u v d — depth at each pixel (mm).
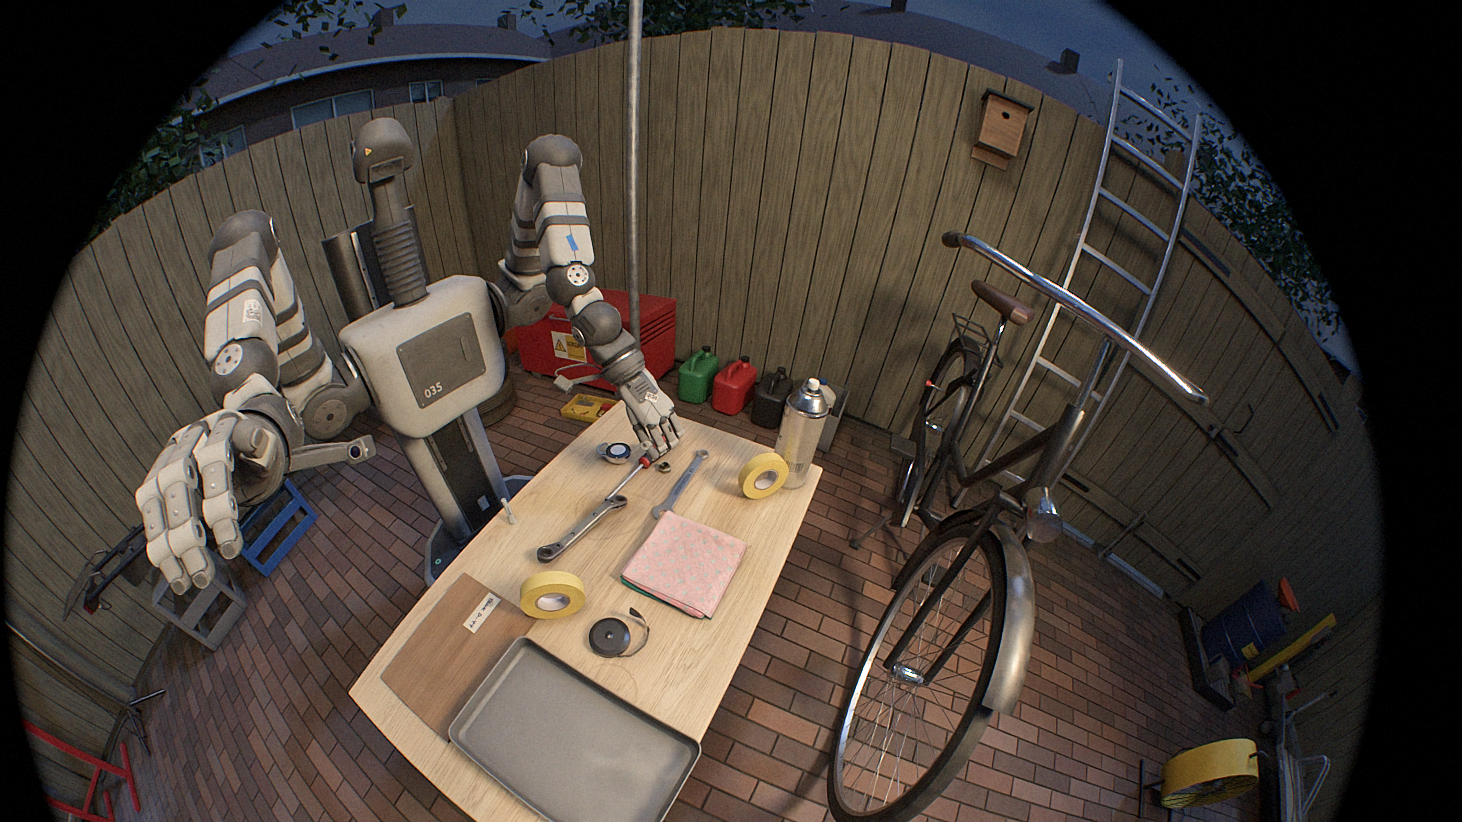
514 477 1178
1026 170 641
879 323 1451
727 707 1044
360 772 808
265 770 712
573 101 1032
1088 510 1415
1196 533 1007
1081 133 387
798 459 605
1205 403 235
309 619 1063
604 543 575
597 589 529
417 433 566
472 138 1258
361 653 1027
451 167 1386
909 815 461
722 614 518
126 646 577
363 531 1322
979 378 854
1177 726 891
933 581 1107
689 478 655
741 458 703
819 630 1197
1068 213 662
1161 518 1135
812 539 1411
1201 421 726
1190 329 569
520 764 386
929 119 685
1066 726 976
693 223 1440
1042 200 691
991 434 1301
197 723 696
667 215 1447
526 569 541
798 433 566
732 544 559
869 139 857
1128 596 1343
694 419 1798
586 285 425
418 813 781
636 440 719
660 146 1166
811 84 750
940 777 430
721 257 1531
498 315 585
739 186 1224
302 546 1253
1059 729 973
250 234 138
